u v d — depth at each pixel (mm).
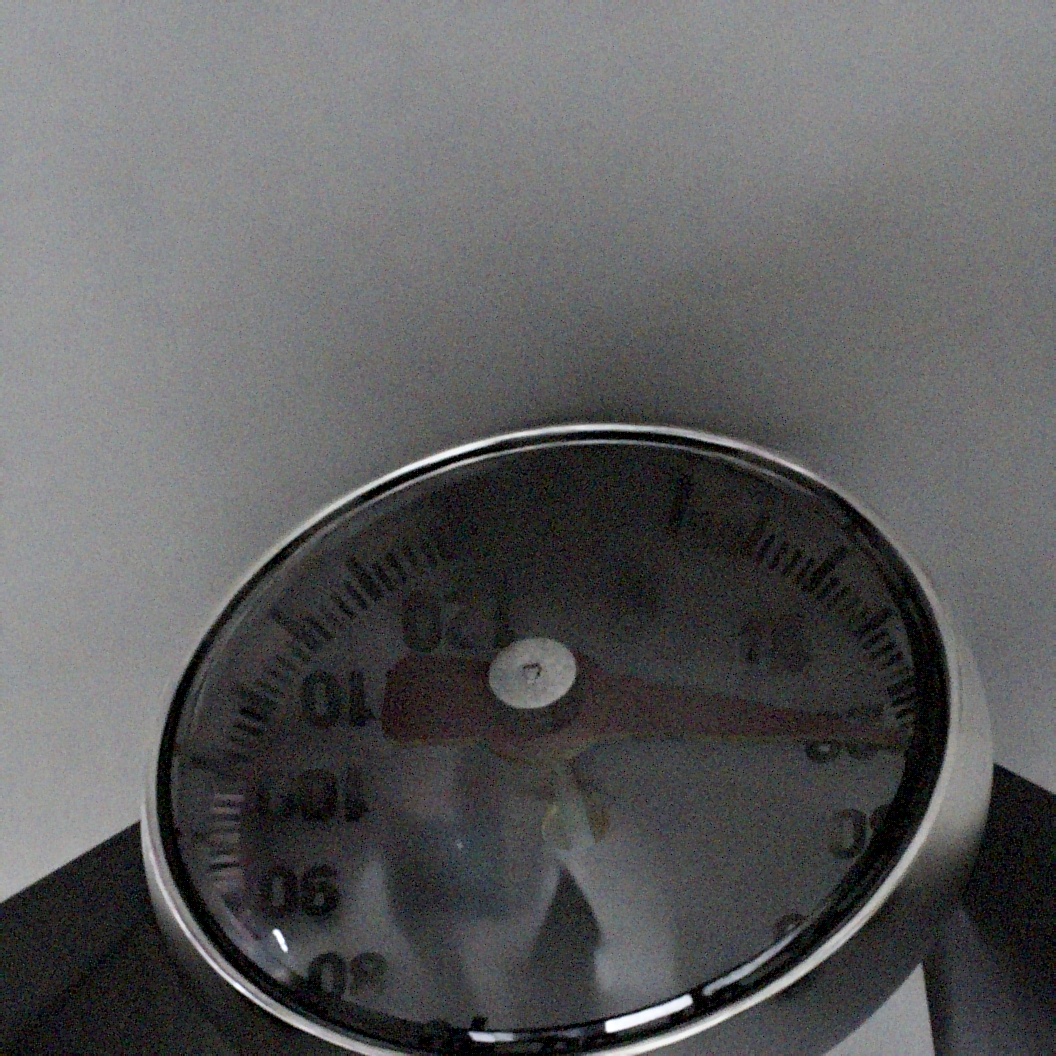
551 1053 92
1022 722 120
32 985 95
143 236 105
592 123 101
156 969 103
